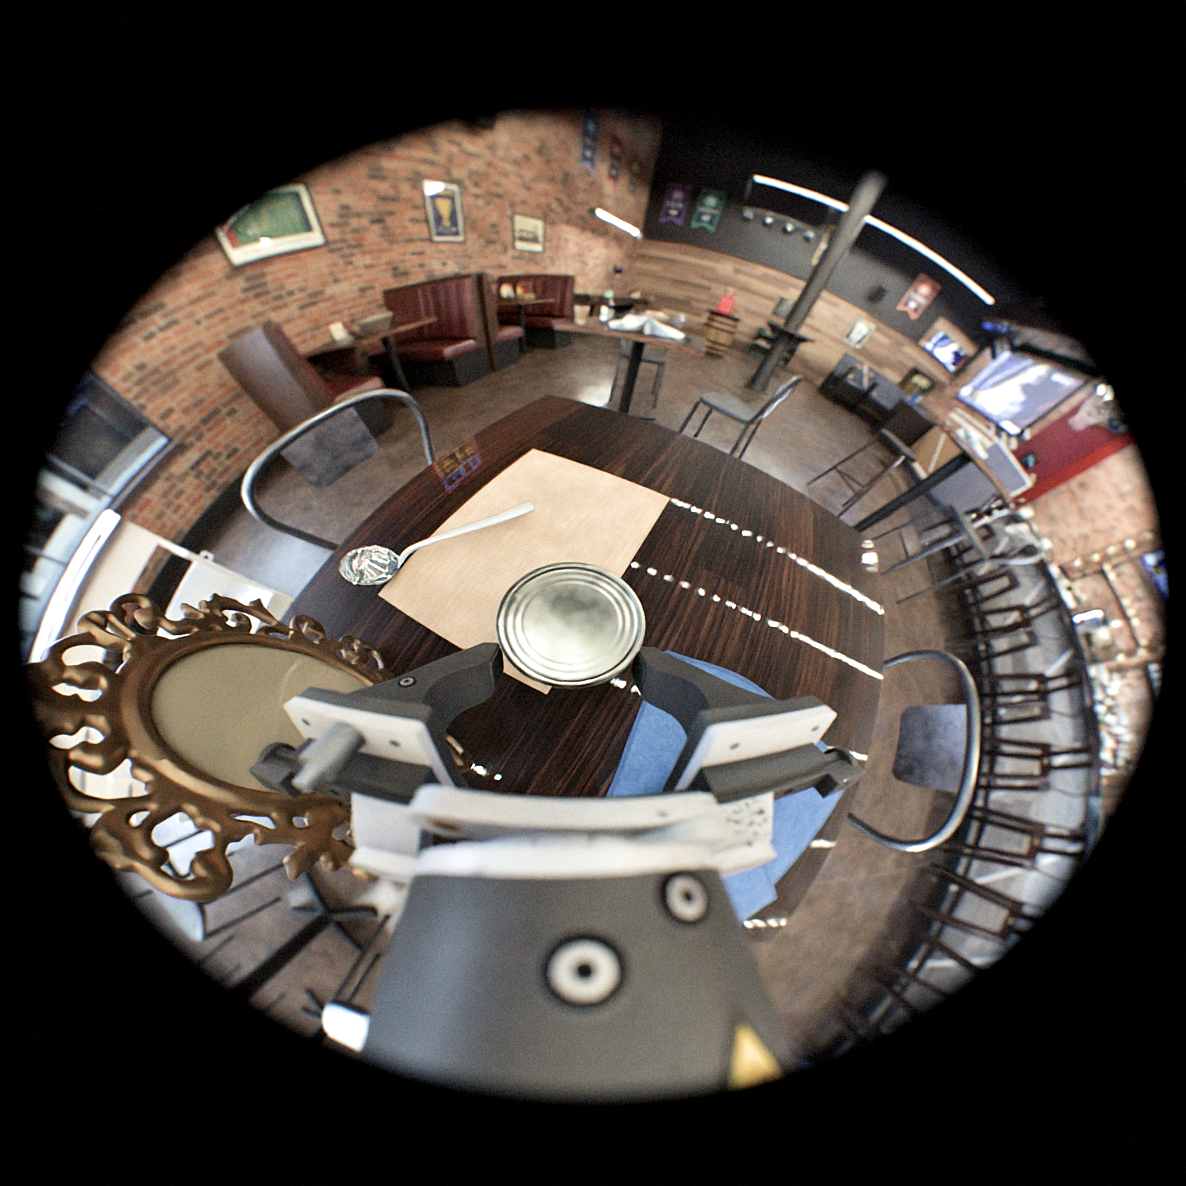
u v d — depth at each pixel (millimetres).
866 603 292
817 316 2618
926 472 2335
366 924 362
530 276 1537
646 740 201
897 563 1383
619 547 268
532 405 380
